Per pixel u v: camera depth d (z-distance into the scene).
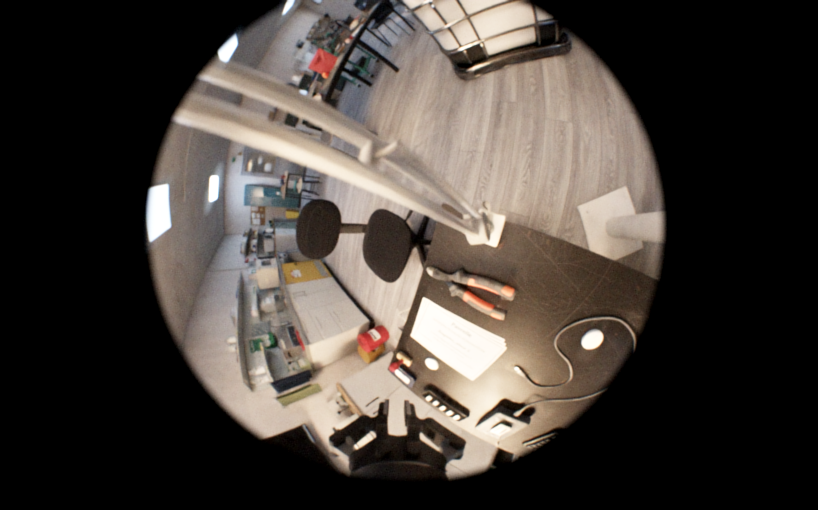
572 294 0.152
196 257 1.213
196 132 0.782
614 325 0.083
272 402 0.571
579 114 0.432
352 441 0.053
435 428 0.075
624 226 0.263
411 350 0.375
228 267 1.948
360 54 2.343
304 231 0.697
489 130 0.854
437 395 0.291
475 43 0.520
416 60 1.232
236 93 1.530
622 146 0.280
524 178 0.742
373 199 1.666
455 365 0.280
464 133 0.977
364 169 0.058
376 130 1.666
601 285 0.118
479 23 0.373
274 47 1.716
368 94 1.859
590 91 0.322
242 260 2.368
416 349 0.363
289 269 2.009
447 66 0.992
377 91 1.706
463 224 0.134
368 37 2.236
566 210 0.585
